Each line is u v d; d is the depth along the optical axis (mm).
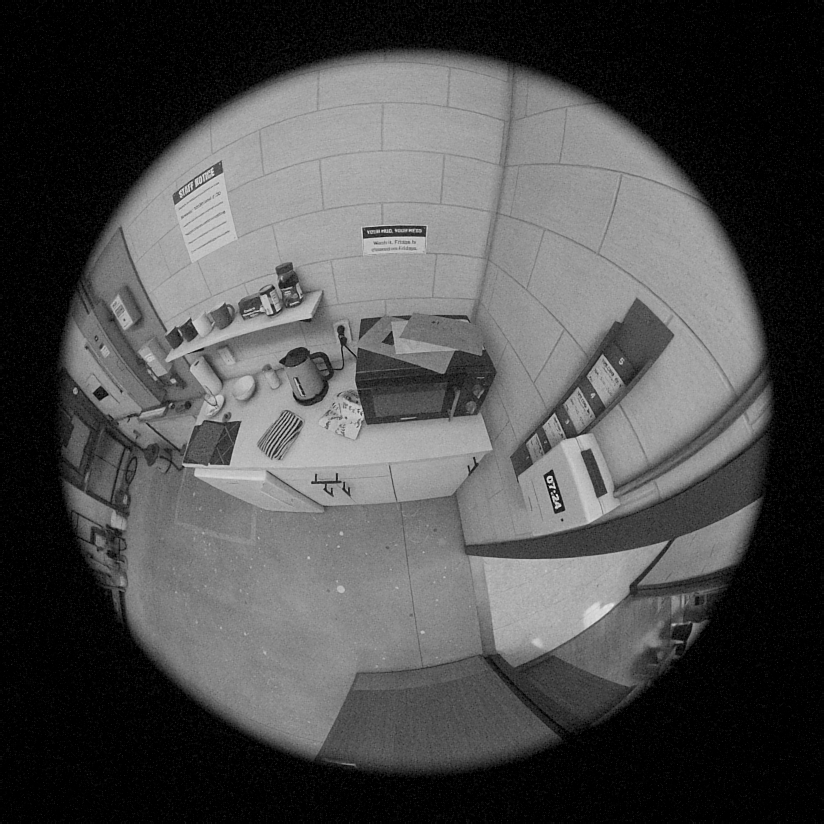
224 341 790
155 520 995
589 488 289
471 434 843
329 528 1374
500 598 1089
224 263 496
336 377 996
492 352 827
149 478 1238
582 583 1046
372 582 1171
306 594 1055
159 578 635
